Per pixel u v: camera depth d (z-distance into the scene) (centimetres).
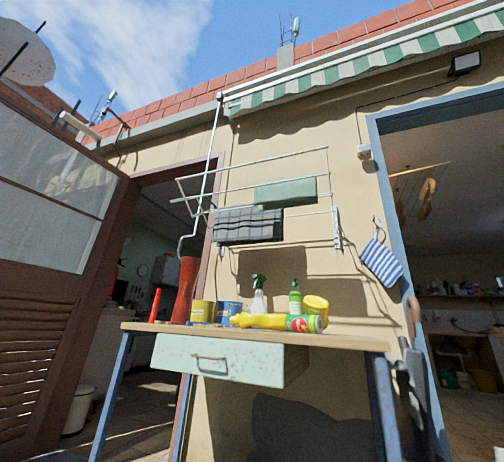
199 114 194.3
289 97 165.8
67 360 150.2
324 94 161.8
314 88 158.8
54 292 144.8
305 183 92.3
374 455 78.9
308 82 149.7
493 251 459.3
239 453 93.5
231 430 97.9
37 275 138.0
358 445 81.3
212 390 107.4
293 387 96.1
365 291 101.0
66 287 151.1
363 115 141.3
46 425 137.0
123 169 221.3
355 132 138.2
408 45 130.4
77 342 156.8
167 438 158.8
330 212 122.6
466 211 319.1
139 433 163.3
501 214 320.5
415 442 64.8
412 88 136.2
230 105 170.4
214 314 123.1
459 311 441.7
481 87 119.8
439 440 74.7
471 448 170.3
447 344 429.3
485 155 218.7
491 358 366.3
